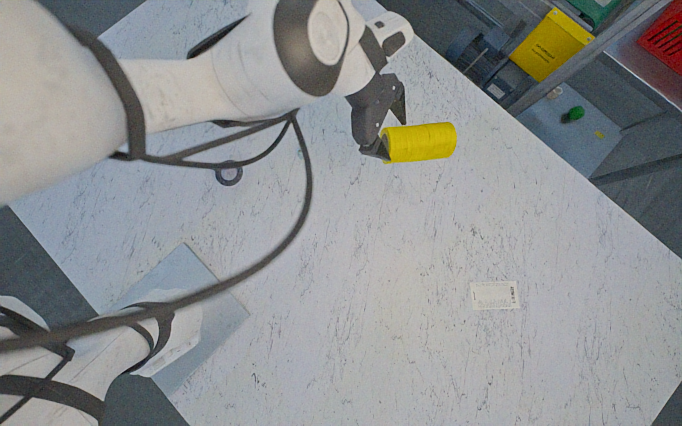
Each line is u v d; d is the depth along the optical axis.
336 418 0.621
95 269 0.671
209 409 0.621
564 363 0.647
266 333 0.650
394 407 0.627
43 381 0.294
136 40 0.780
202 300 0.121
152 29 0.787
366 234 0.694
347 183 0.716
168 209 0.698
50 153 0.110
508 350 0.651
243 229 0.692
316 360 0.642
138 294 0.648
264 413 0.621
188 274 0.657
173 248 0.682
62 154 0.115
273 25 0.205
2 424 0.266
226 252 0.682
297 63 0.217
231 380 0.632
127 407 1.387
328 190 0.712
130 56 0.771
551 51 0.919
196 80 0.258
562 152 1.396
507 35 0.993
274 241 0.688
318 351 0.645
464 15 1.808
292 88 0.235
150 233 0.687
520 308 0.667
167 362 0.615
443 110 0.755
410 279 0.676
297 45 0.211
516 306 0.668
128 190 0.705
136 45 0.777
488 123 0.750
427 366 0.642
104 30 1.755
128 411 1.384
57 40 0.112
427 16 1.803
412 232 0.696
